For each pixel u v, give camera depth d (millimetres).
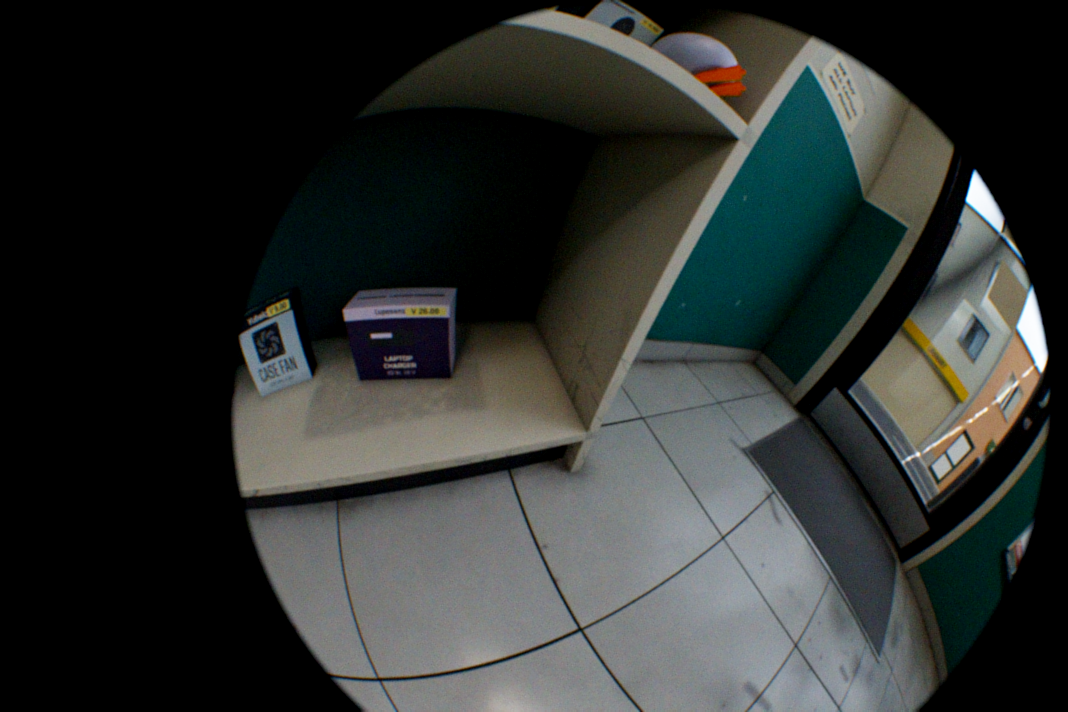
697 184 152
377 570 156
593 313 288
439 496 273
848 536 578
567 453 395
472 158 180
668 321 673
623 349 252
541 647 205
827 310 870
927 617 369
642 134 179
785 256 679
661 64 51
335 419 156
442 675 116
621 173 216
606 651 229
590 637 237
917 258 480
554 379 374
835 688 204
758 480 587
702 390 764
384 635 105
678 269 202
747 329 926
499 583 240
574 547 320
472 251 294
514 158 214
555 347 384
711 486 510
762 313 890
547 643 212
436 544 230
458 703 96
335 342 200
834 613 365
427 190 177
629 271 230
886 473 739
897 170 350
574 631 237
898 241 519
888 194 457
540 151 223
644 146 182
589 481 406
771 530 488
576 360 332
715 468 553
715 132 117
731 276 647
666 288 213
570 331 338
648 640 257
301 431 112
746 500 522
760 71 61
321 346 178
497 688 138
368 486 197
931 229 366
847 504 700
